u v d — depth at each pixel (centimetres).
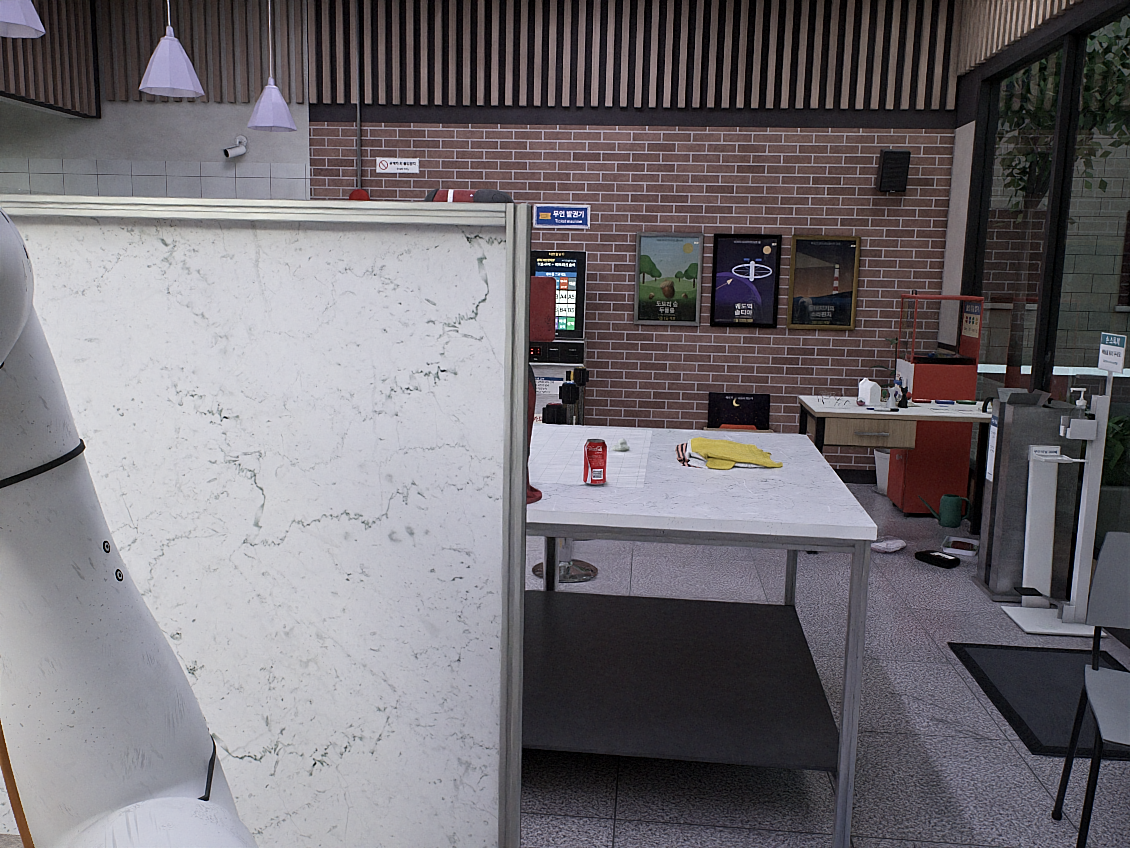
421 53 662.9
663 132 661.2
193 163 691.4
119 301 98.3
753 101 649.5
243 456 99.3
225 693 103.5
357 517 98.8
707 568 483.5
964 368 578.2
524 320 91.9
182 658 103.4
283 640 101.8
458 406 95.9
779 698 285.1
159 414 99.6
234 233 95.9
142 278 97.7
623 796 273.9
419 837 103.3
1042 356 500.5
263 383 97.9
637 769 288.8
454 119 671.6
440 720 101.0
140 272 97.6
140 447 100.4
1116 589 252.4
